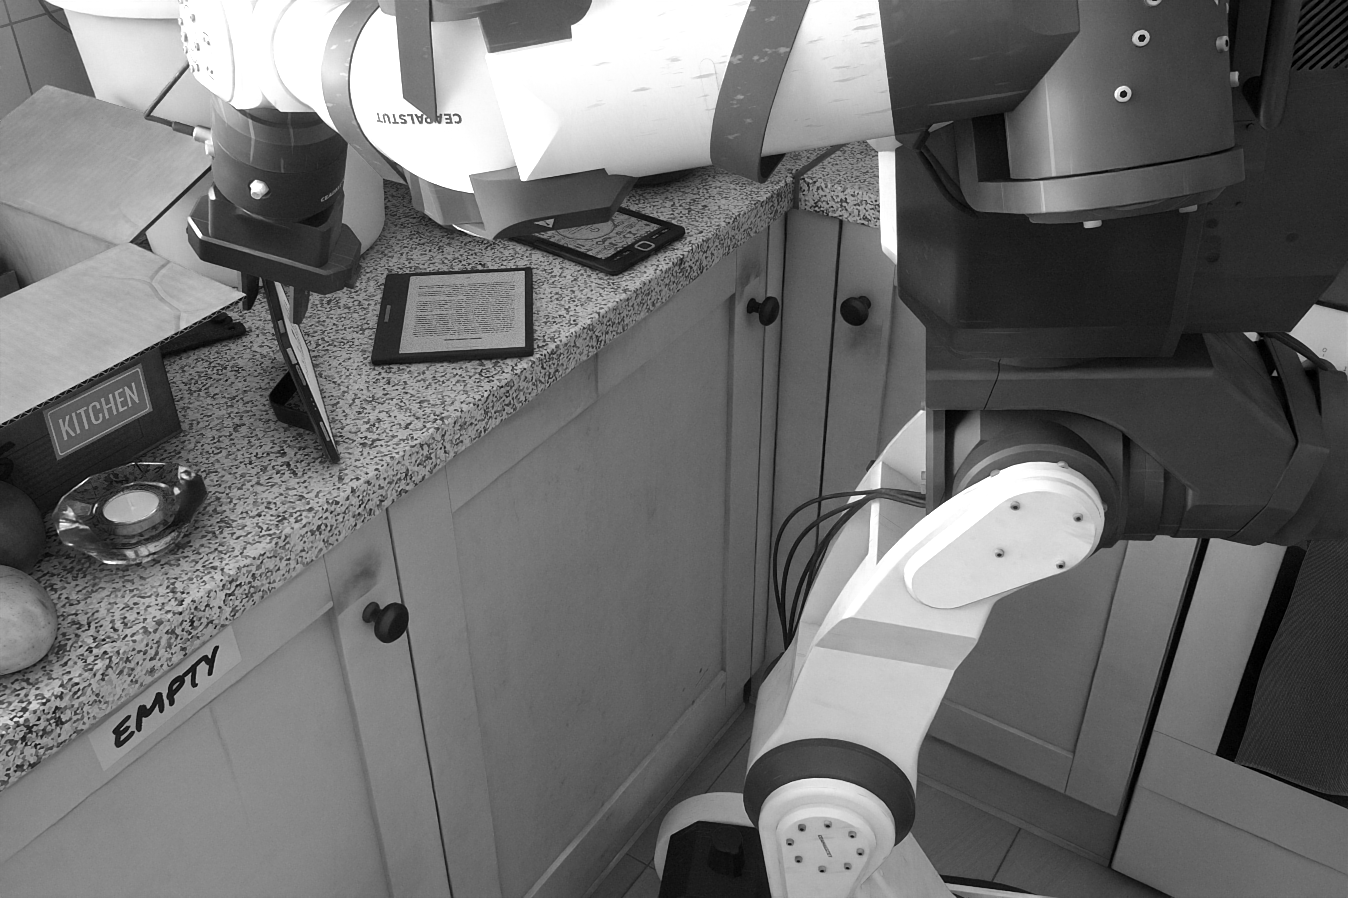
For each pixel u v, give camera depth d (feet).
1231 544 4.481
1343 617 4.129
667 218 4.365
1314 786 4.491
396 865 3.967
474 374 3.559
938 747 6.016
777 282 4.954
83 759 2.777
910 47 1.682
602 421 4.225
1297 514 2.804
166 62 3.486
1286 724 4.453
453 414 3.398
